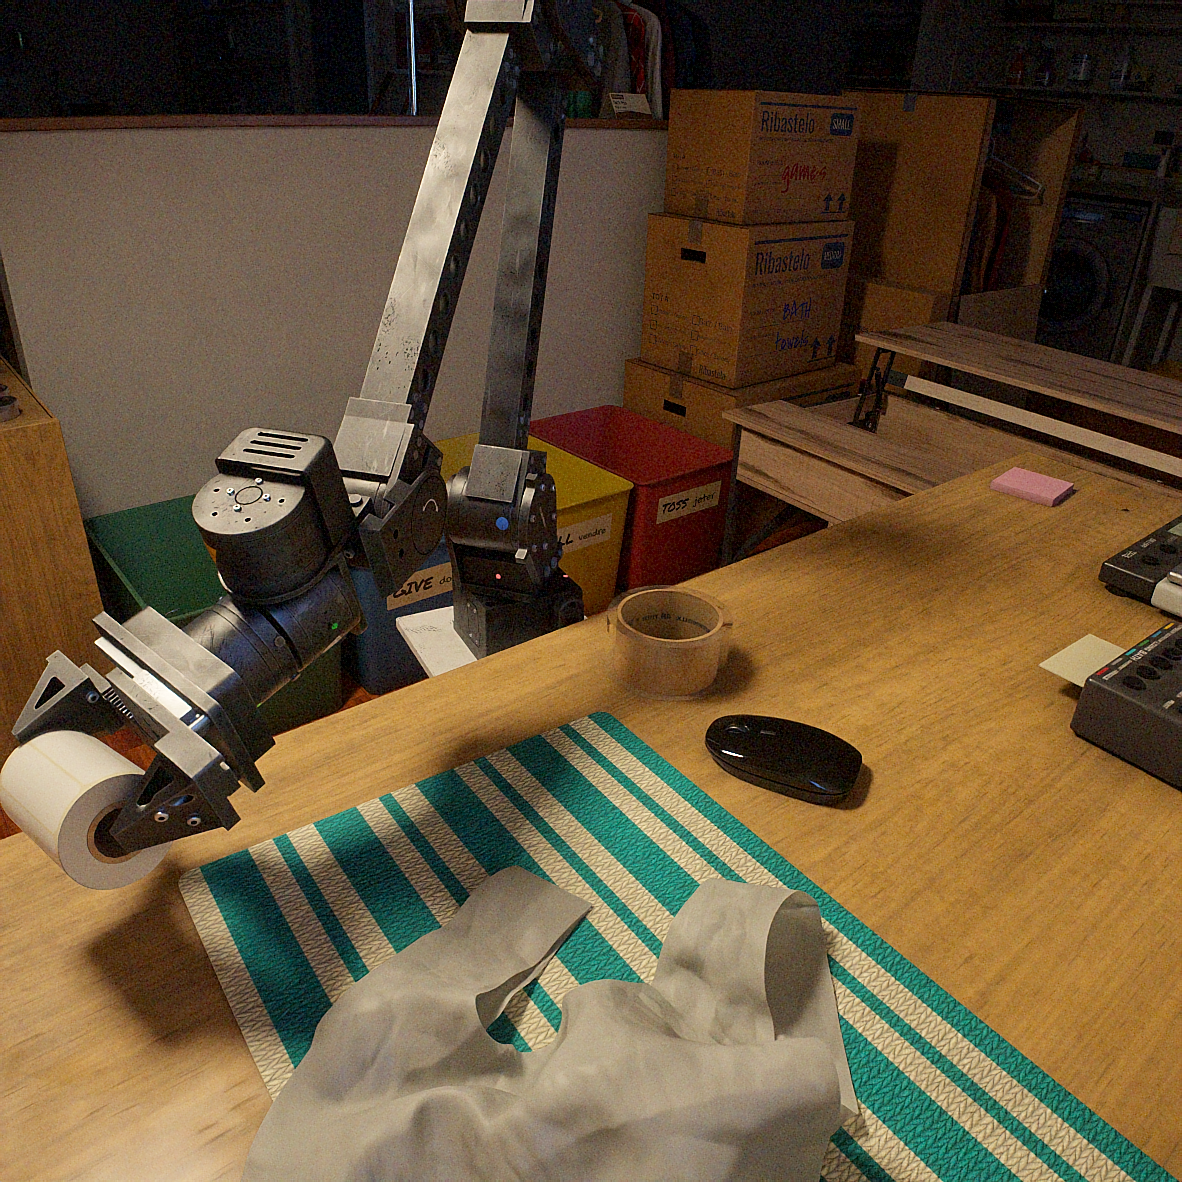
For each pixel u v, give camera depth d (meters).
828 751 0.617
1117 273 4.225
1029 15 4.631
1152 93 4.263
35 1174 0.372
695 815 0.586
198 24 5.988
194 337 1.939
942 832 0.582
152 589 2.047
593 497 2.109
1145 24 4.194
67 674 0.476
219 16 5.510
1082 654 0.734
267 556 0.448
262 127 1.857
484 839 0.560
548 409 2.639
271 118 1.850
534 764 0.625
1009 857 0.564
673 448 2.578
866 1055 0.439
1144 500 1.109
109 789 0.415
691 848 0.560
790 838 0.574
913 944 0.502
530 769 0.620
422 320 0.575
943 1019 0.457
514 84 0.631
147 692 0.432
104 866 0.418
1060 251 4.366
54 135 1.631
